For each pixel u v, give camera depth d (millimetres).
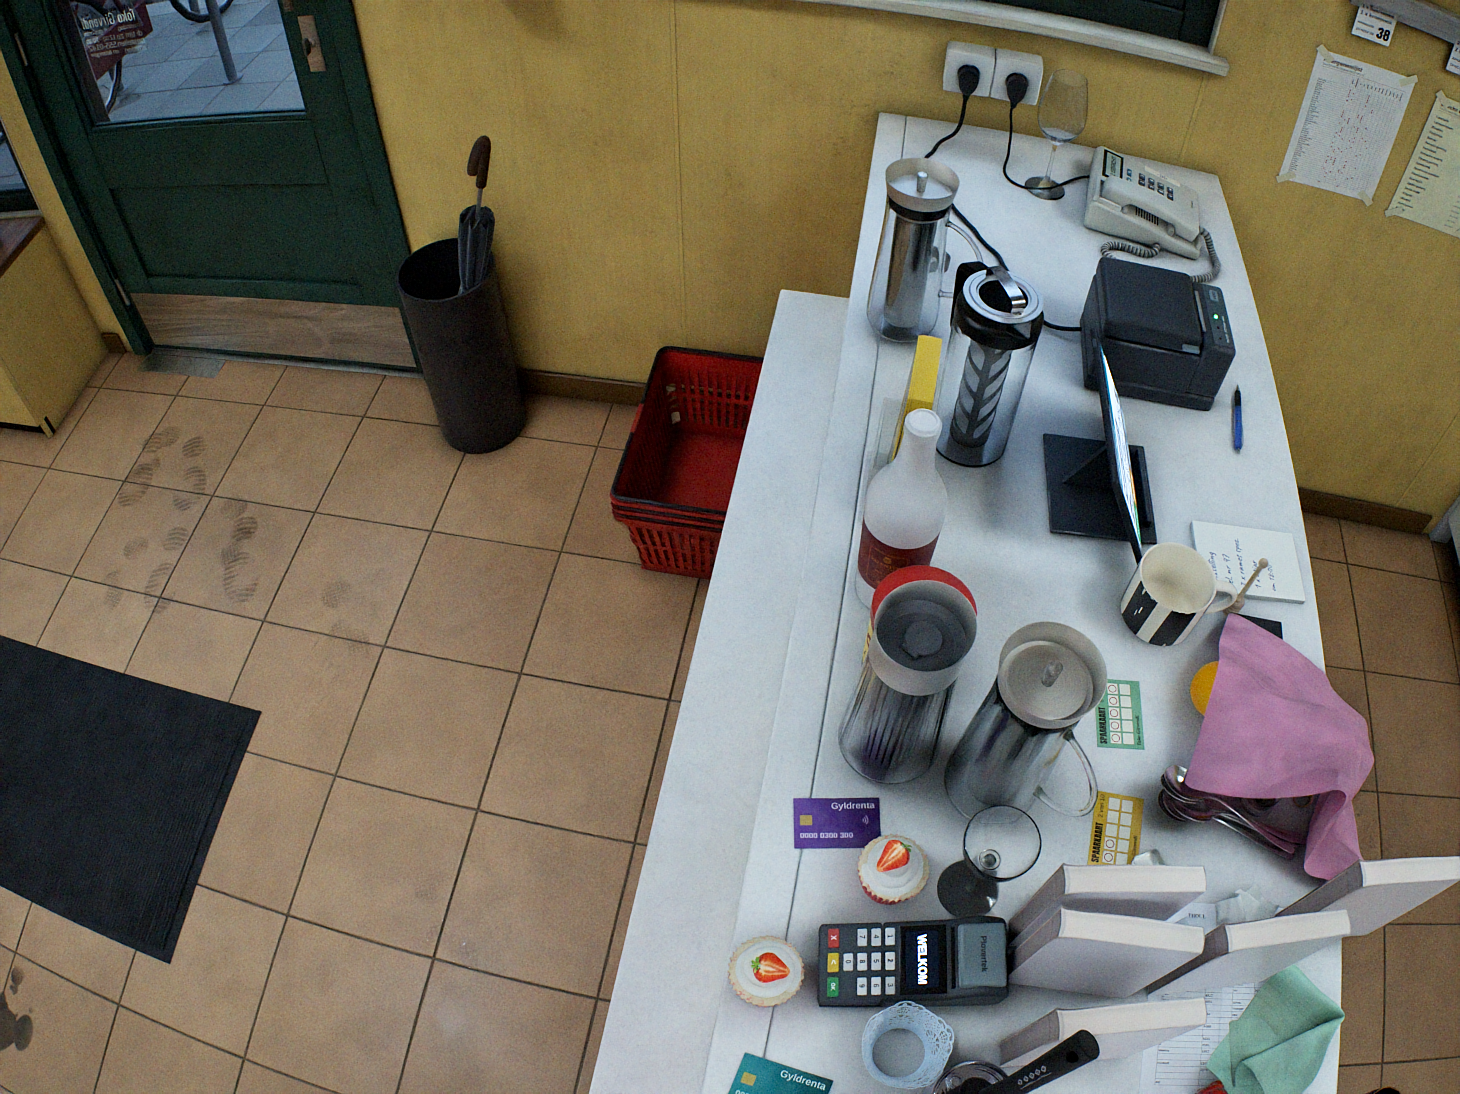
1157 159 1707
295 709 2059
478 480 2415
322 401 2576
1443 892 1766
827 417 1605
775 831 1001
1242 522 1222
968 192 1614
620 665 2131
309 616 2194
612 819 1935
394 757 2002
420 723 2048
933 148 1680
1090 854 978
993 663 1109
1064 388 1352
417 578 2254
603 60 1770
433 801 1949
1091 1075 845
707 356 2251
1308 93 1494
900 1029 882
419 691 2091
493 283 2132
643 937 1143
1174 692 1084
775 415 1607
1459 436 2033
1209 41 1498
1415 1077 1532
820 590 1165
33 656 2109
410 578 2254
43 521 2354
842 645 1124
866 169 1878
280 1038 1650
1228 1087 817
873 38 1641
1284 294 1874
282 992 1704
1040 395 1343
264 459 2463
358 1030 1672
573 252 2183
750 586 1425
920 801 1018
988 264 1503
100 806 1899
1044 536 1208
